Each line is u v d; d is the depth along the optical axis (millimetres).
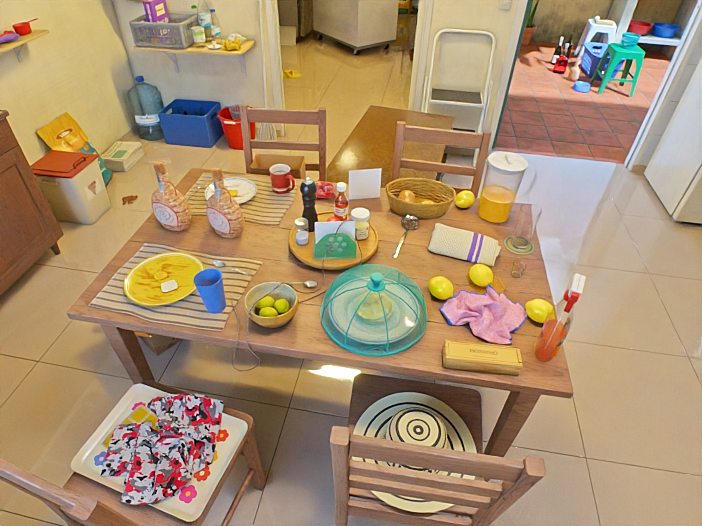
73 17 2948
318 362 2056
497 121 3361
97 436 1290
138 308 1280
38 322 2212
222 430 1320
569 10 5802
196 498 1173
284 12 5603
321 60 5341
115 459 1243
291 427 1814
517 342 1207
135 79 3471
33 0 2624
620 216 2966
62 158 2705
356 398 1411
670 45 5673
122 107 3583
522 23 3025
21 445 1733
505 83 3173
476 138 1860
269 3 3107
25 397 1894
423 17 3043
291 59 5359
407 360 1160
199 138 3574
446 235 1478
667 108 3078
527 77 4999
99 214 2868
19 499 1581
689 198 2749
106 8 3242
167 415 1320
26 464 1677
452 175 3337
